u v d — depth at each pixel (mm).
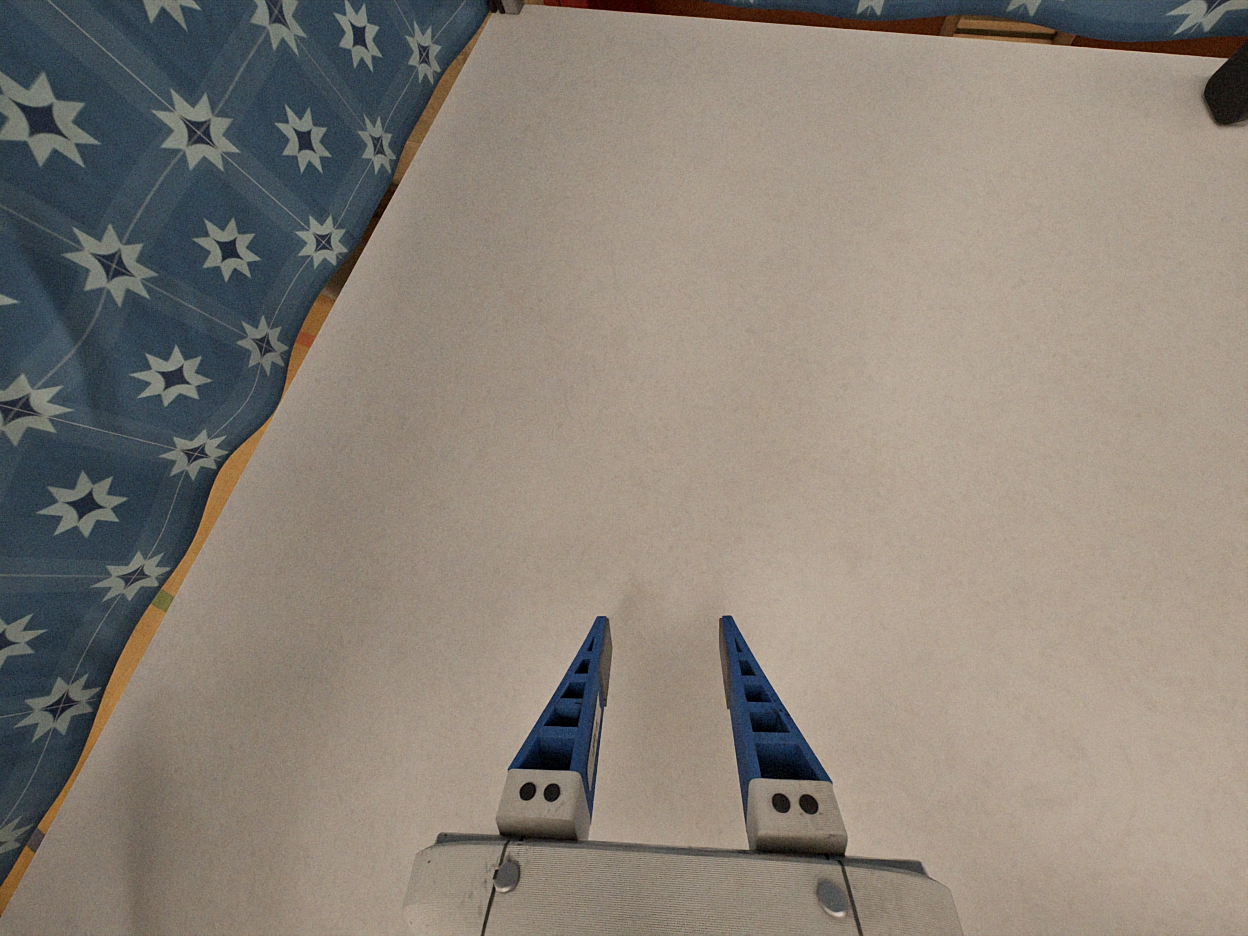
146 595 457
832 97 439
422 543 419
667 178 455
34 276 312
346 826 374
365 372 476
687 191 447
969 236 382
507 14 556
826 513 355
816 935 93
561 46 526
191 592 457
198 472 467
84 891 407
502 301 462
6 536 349
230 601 446
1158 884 272
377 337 483
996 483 337
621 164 471
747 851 117
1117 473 323
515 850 111
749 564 358
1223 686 286
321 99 438
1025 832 289
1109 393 335
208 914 381
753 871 103
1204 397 323
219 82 367
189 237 395
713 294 417
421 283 488
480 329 459
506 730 366
